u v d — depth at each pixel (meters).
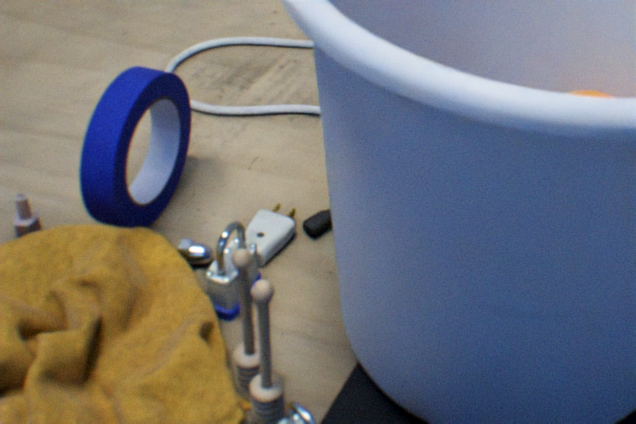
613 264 0.441
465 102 0.368
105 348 0.574
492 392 0.505
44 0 0.942
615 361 0.500
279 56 0.892
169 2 0.960
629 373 0.517
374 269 0.496
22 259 0.619
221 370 0.553
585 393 0.511
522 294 0.452
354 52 0.389
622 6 0.629
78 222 0.680
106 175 0.611
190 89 0.834
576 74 0.664
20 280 0.608
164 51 0.882
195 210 0.703
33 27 0.897
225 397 0.541
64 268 0.615
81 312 0.568
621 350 0.494
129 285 0.600
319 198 0.727
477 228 0.431
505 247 0.433
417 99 0.378
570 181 0.403
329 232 0.696
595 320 0.467
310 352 0.601
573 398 0.511
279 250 0.676
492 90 0.367
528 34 0.656
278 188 0.733
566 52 0.659
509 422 0.521
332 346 0.607
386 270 0.487
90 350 0.572
